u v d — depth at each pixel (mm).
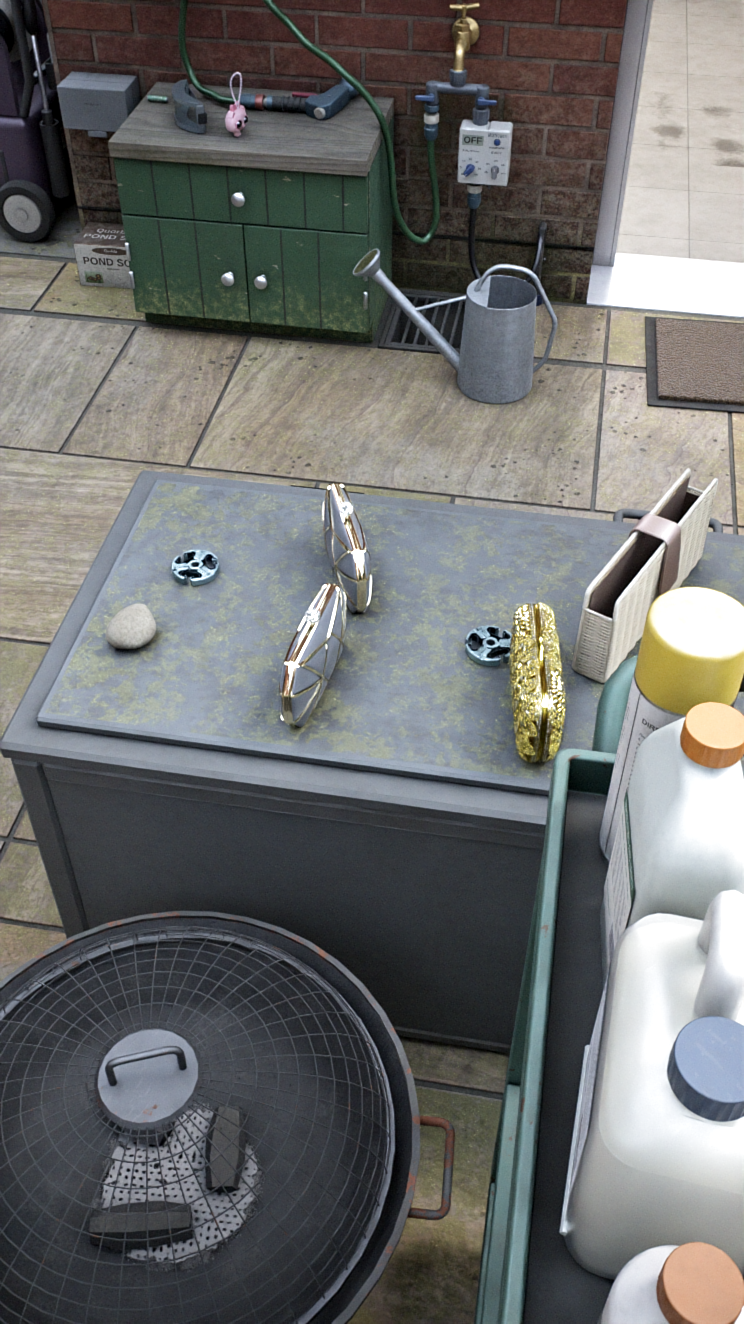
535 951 831
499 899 1496
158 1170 1429
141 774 1436
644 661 777
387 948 1616
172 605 1594
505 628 1563
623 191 3285
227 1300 1314
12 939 1895
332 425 2883
